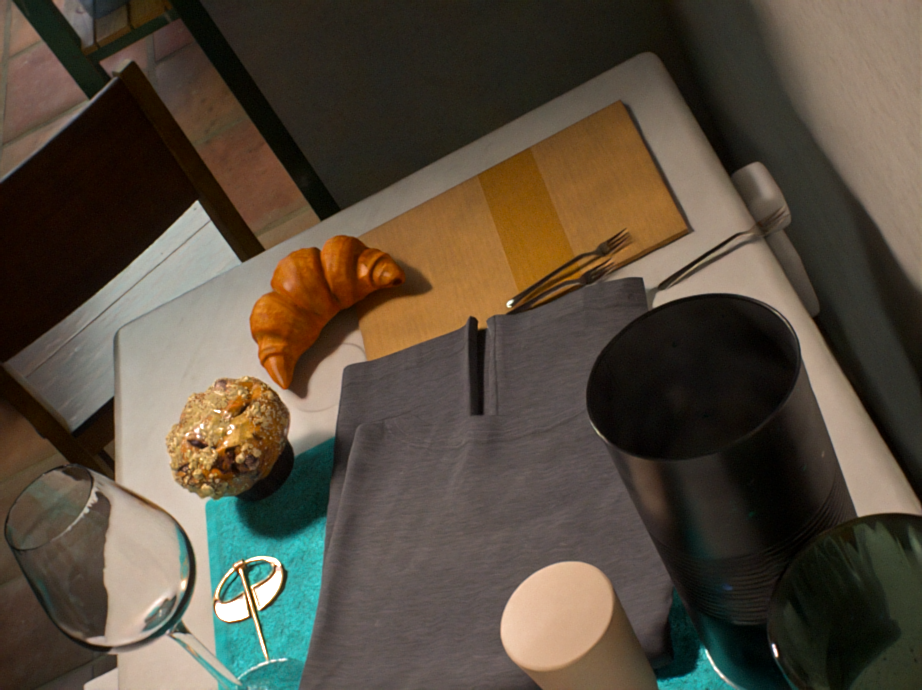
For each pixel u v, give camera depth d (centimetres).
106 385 199.7
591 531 92.3
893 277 118.4
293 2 207.4
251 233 199.9
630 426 76.7
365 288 117.0
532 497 96.5
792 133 137.5
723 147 235.6
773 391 77.2
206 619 103.9
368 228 125.8
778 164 164.2
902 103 81.6
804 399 69.2
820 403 92.9
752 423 79.8
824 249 160.2
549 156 120.6
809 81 111.3
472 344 108.3
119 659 105.4
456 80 219.4
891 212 103.5
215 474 103.3
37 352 212.2
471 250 117.1
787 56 116.4
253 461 103.3
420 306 115.3
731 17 140.7
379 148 224.0
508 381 104.7
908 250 104.3
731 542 71.1
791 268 115.3
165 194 189.9
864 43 83.9
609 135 119.0
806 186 147.5
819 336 97.5
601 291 105.9
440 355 109.9
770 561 72.2
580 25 217.8
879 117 90.3
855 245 132.1
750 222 106.9
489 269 114.6
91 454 199.7
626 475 71.2
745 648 77.5
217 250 209.5
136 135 183.8
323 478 107.4
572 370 102.9
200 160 190.7
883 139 92.6
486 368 107.1
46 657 239.6
